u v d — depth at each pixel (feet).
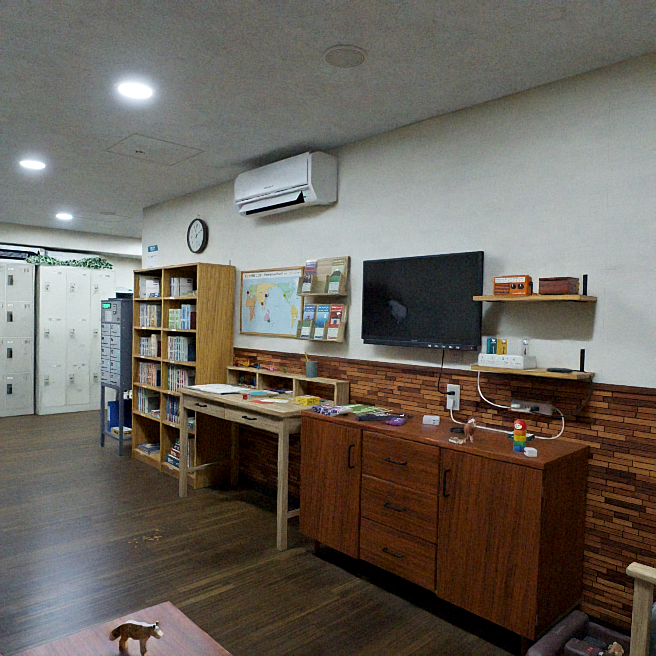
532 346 7.514
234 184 11.749
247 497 11.863
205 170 12.267
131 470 13.660
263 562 8.713
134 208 16.848
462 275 8.062
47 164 11.951
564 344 7.183
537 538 6.025
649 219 6.414
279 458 9.174
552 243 7.297
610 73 6.719
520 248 7.639
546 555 6.137
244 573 8.316
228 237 13.184
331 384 10.494
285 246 11.550
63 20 5.985
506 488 6.307
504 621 6.317
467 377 8.259
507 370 7.169
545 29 5.965
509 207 7.759
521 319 7.633
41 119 9.135
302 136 9.818
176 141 10.236
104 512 10.701
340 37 6.286
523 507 6.150
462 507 6.747
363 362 9.822
